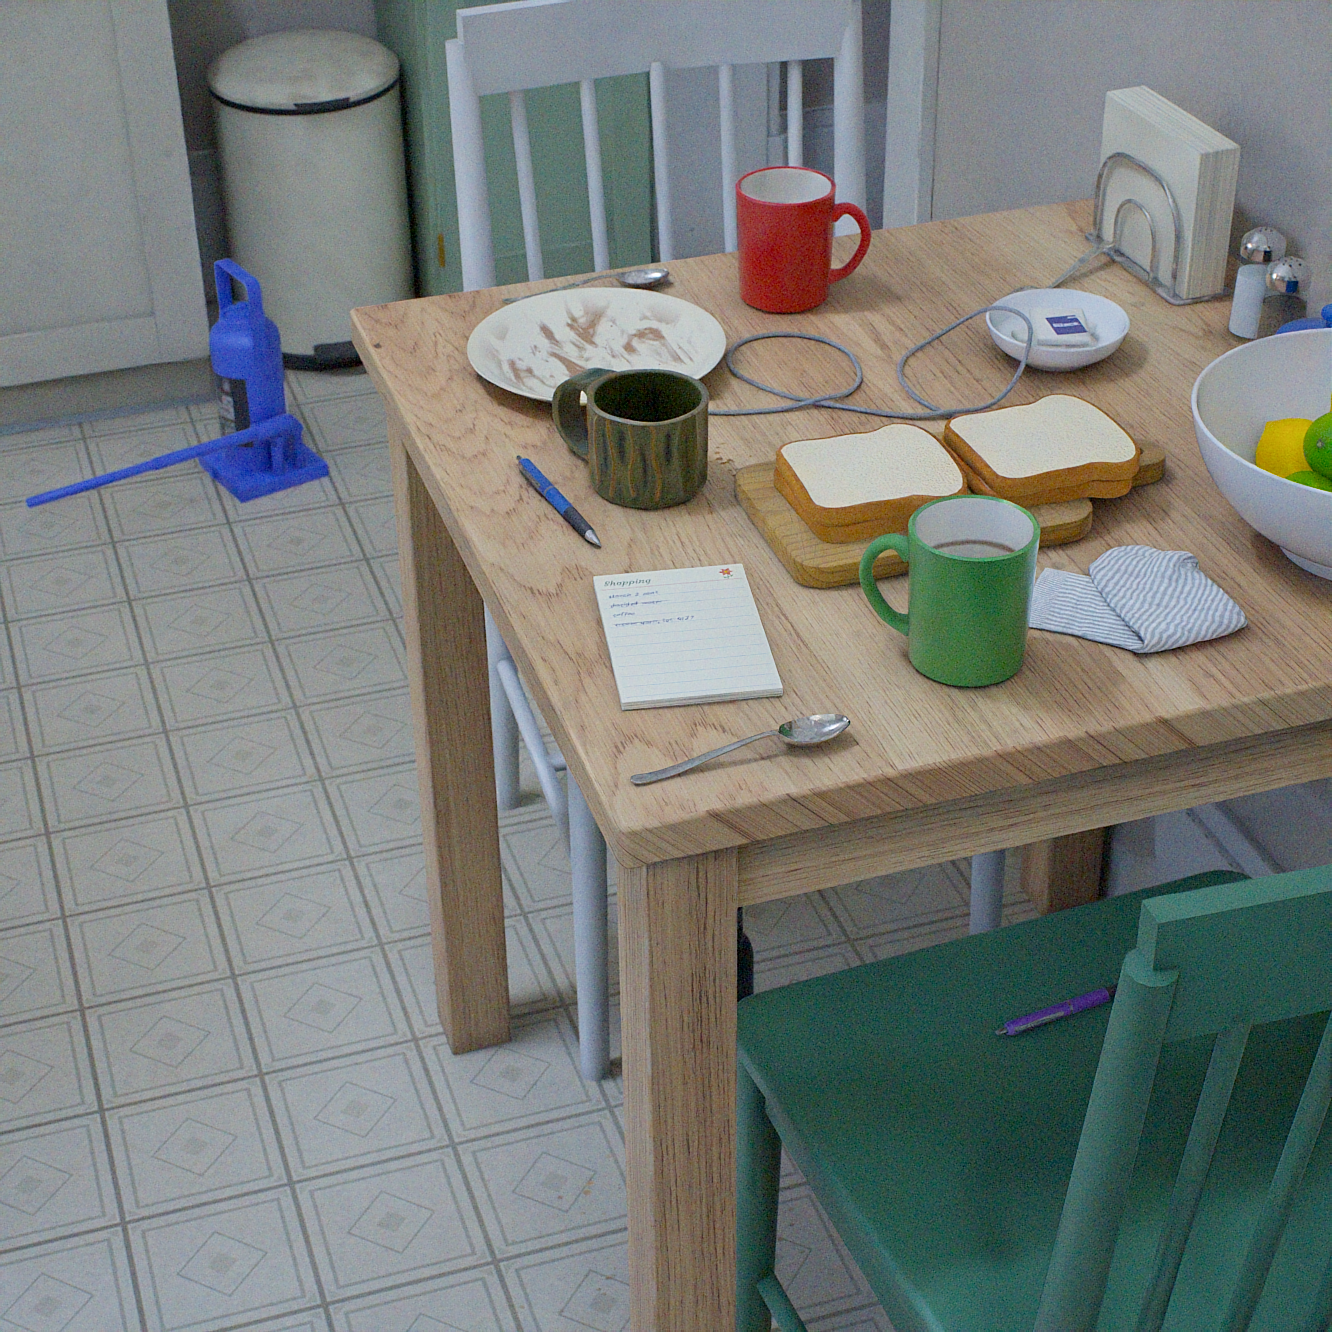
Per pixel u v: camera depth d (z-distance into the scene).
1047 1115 1.624
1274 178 1.988
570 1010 2.399
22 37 3.086
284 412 3.266
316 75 3.365
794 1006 1.717
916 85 2.602
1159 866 2.385
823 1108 1.632
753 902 1.518
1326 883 1.150
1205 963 1.150
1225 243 1.955
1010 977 1.740
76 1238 2.158
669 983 1.504
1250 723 1.515
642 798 1.429
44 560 3.130
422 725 2.148
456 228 3.498
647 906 1.466
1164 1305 1.344
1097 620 1.574
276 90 3.346
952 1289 1.499
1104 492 1.674
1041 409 1.731
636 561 1.652
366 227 3.474
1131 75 2.187
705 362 1.865
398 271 3.559
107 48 3.127
